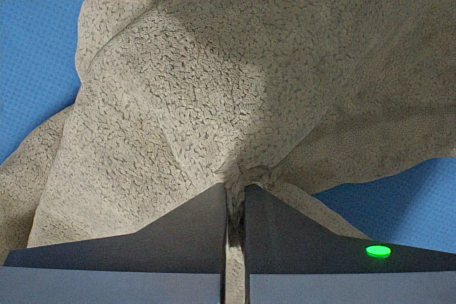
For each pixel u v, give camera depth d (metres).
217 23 0.150
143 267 0.102
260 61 0.149
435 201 0.227
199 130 0.154
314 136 0.183
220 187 0.153
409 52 0.193
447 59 0.197
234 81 0.149
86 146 0.176
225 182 0.150
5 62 0.203
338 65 0.156
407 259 0.104
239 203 0.148
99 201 0.187
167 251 0.107
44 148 0.206
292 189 0.177
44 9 0.196
